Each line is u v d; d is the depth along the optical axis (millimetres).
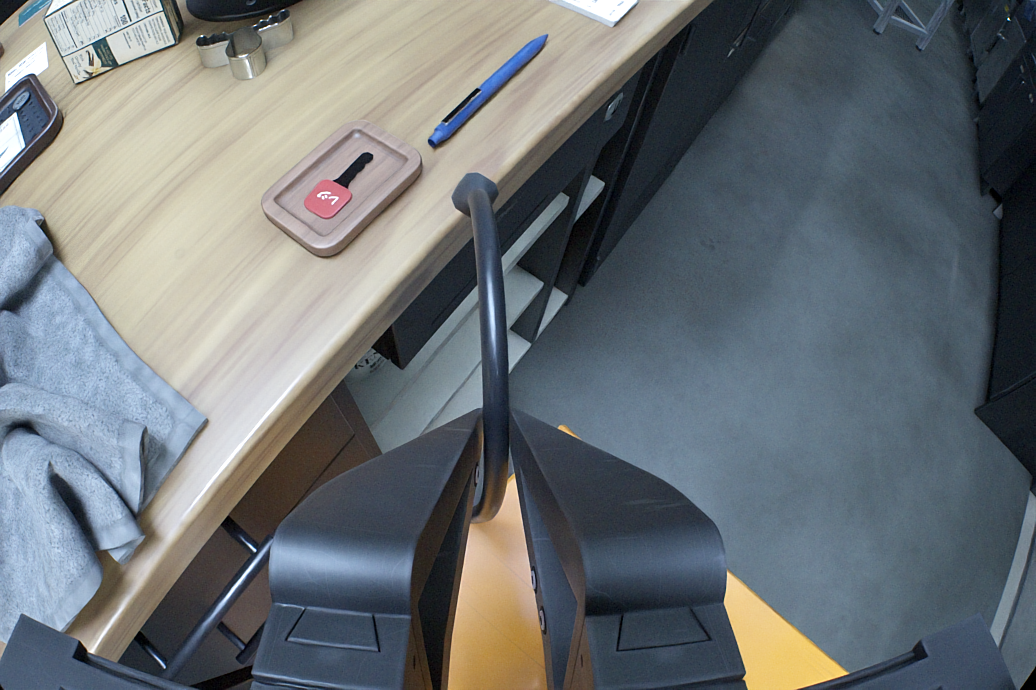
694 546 69
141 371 254
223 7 378
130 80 347
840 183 1610
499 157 335
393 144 318
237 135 328
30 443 199
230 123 332
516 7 405
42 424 205
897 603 1073
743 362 1306
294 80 351
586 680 63
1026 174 1456
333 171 313
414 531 73
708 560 68
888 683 52
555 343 1280
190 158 318
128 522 206
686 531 71
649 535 71
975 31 2214
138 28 330
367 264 297
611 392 1245
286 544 68
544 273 927
